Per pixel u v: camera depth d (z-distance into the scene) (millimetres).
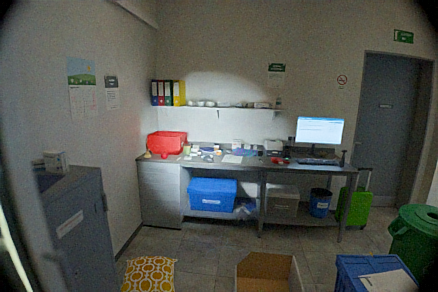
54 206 797
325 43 2482
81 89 1496
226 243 2382
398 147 2873
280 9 2459
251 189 3049
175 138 2474
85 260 977
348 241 2379
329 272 1940
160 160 2357
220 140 2938
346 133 2699
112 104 1906
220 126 2892
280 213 2571
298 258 2147
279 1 2438
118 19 1872
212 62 2711
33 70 1089
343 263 1122
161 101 2685
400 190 2989
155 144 2510
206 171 3073
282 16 2475
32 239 428
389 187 3025
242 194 3085
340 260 1148
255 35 2569
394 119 2795
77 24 1384
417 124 2694
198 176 2946
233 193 2527
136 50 2265
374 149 2930
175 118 2947
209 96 2817
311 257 2154
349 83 2552
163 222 2593
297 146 2817
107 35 1742
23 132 407
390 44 2368
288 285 1810
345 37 2432
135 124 2358
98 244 1084
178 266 2030
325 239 2435
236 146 2781
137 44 2274
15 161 390
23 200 409
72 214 898
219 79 2749
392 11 2265
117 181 2055
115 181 2020
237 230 2618
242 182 3042
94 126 1680
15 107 384
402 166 2926
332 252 2213
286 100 2704
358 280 1005
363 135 2908
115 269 1246
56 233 803
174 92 2572
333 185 2882
